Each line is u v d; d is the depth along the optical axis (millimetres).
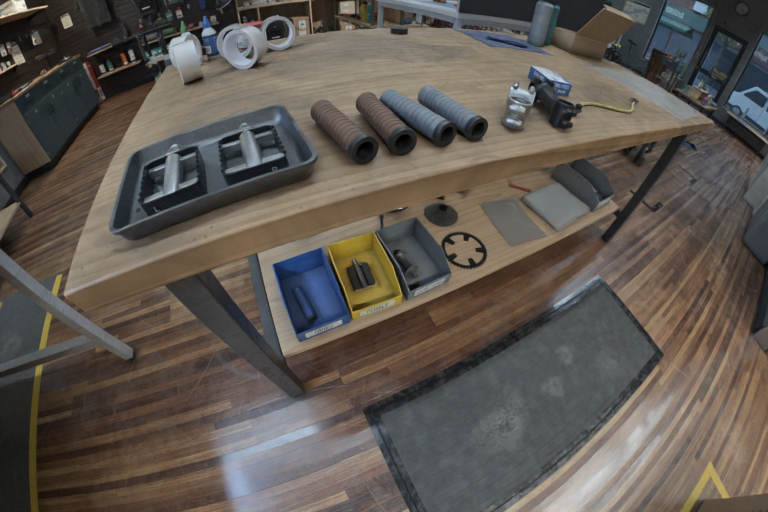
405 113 344
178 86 526
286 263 891
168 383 903
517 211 1192
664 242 1428
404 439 834
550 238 1095
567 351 1013
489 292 1198
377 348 1040
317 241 1058
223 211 256
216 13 3206
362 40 733
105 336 804
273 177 255
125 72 3129
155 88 541
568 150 376
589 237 1426
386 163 306
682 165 2205
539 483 720
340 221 291
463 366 994
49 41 2023
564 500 672
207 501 668
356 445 824
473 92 467
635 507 602
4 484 463
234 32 497
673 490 601
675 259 1337
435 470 770
